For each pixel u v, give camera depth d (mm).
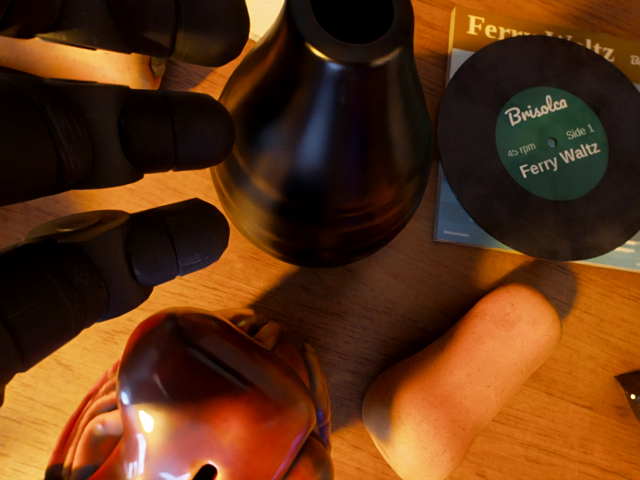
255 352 105
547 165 247
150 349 98
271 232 151
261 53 109
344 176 120
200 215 89
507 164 244
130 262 79
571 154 251
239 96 123
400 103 106
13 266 62
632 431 232
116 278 77
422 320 229
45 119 62
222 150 90
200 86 240
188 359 98
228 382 98
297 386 105
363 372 220
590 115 258
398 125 113
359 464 210
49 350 65
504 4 279
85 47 63
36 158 61
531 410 227
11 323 58
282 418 99
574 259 237
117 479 96
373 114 102
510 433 223
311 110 101
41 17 53
